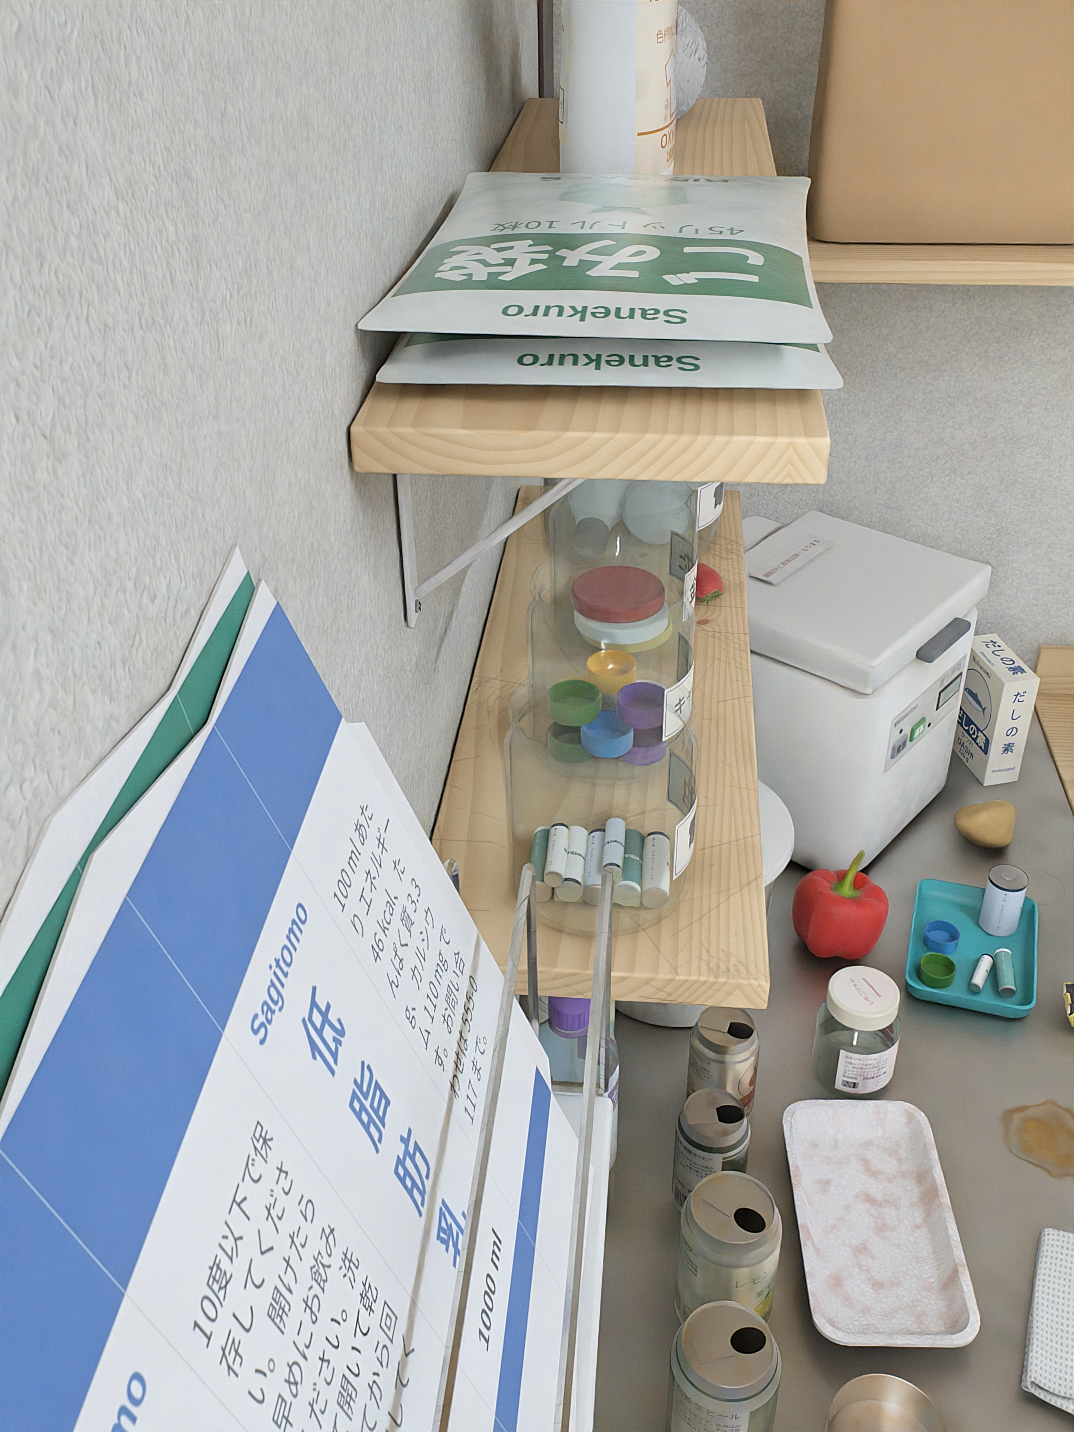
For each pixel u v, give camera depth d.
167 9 0.339
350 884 0.418
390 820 0.460
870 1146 1.068
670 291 0.560
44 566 0.285
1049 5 1.084
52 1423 0.245
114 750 0.321
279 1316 0.321
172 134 0.346
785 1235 1.007
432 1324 0.391
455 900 0.497
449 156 0.759
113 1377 0.263
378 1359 0.358
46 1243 0.256
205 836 0.347
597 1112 0.585
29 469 0.276
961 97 1.126
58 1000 0.278
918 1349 0.932
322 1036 0.376
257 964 0.354
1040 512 1.487
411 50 0.642
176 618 0.363
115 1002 0.295
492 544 0.660
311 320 0.485
